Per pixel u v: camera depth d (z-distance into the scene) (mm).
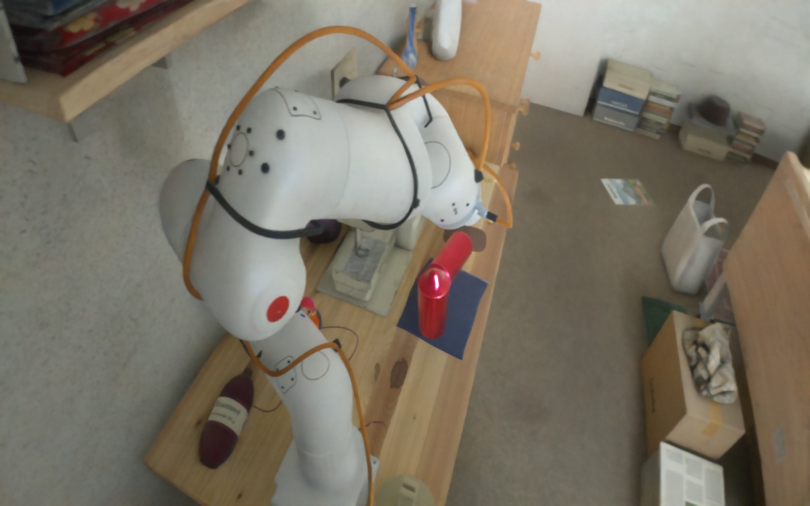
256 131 275
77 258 511
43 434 505
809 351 1048
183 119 638
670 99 2754
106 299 571
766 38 2415
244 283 298
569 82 2948
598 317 1898
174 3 335
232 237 290
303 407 467
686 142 2829
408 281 950
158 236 645
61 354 514
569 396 1646
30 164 423
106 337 585
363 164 324
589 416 1593
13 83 260
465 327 873
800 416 1023
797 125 2590
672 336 1515
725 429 1270
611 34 2838
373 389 781
